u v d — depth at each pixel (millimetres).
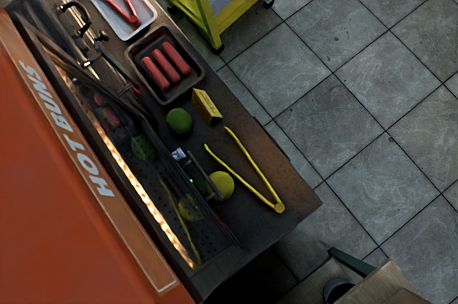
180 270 288
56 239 225
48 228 227
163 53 957
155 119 890
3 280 223
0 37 284
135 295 212
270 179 856
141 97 938
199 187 871
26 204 232
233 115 899
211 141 892
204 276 327
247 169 867
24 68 287
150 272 237
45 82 314
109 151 335
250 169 866
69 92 348
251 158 847
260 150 873
